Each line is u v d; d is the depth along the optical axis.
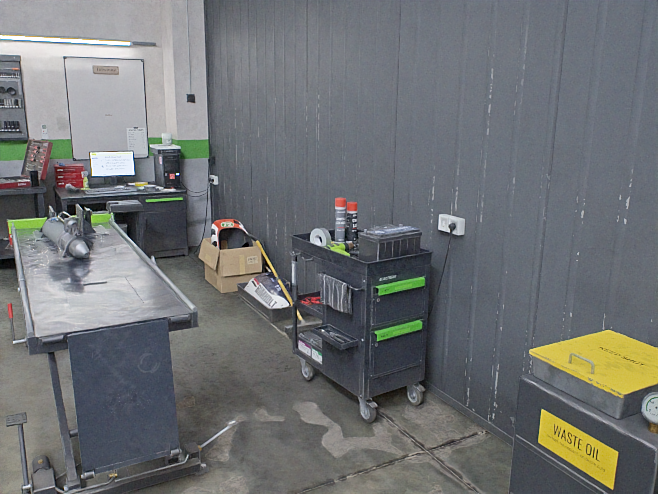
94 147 6.804
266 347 4.278
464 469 2.896
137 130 6.985
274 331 4.574
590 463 1.932
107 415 2.412
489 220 3.066
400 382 3.371
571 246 2.635
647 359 2.081
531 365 2.916
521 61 2.770
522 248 2.889
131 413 2.456
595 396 1.931
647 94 2.258
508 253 2.973
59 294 2.796
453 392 3.472
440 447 3.077
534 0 2.672
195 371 3.889
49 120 6.540
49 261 3.346
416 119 3.508
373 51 3.823
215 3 6.294
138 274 3.126
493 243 3.058
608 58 2.384
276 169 5.359
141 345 2.462
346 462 2.939
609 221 2.457
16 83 6.297
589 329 2.599
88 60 6.581
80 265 3.276
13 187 5.821
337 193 4.428
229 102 6.238
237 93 6.008
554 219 2.702
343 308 3.157
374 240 3.159
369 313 3.129
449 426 3.276
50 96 6.494
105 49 6.651
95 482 2.760
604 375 1.954
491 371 3.172
